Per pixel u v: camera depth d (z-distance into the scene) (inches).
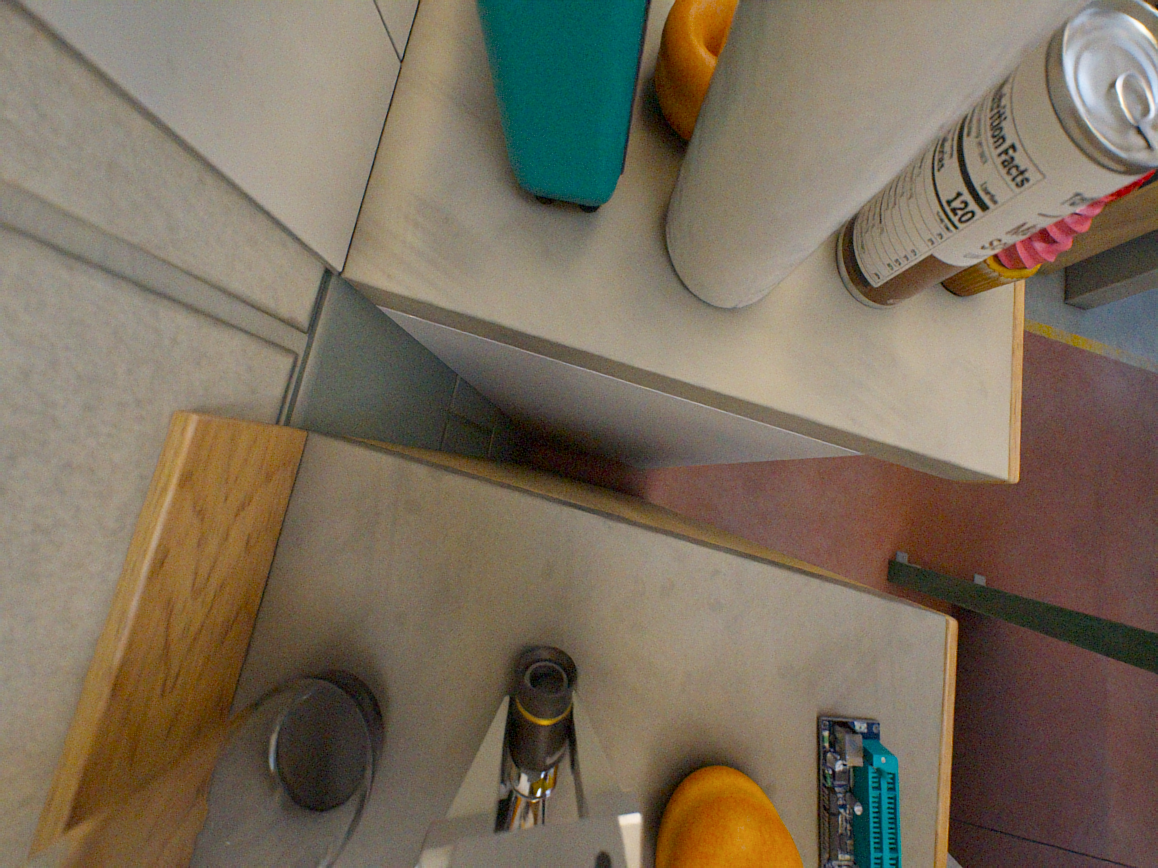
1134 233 42.61
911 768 7.89
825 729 7.73
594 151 6.55
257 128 5.76
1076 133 4.93
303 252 7.33
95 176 4.29
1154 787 44.08
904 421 8.82
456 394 17.24
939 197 6.63
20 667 4.43
